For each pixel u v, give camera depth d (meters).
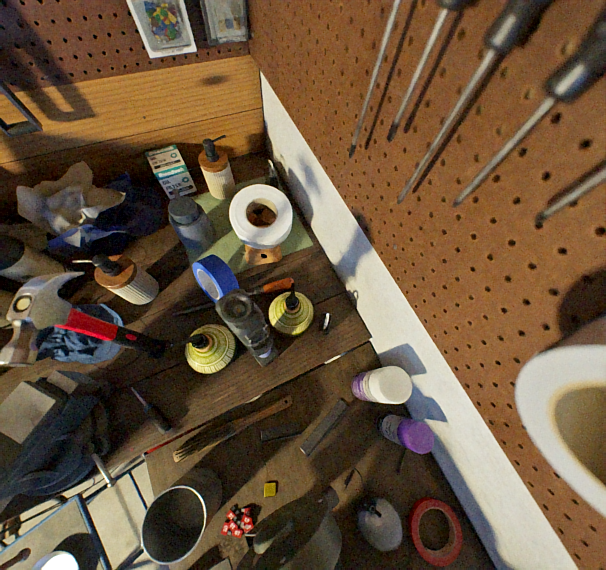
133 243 0.685
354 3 0.274
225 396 0.566
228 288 0.565
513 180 0.200
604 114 0.145
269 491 0.530
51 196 0.530
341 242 0.603
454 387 0.416
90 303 0.616
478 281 0.266
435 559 0.501
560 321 0.208
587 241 0.174
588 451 0.149
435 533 0.531
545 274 0.205
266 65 0.545
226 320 0.281
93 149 0.636
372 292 0.555
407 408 0.624
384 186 0.345
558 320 0.210
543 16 0.152
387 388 0.441
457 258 0.279
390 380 0.447
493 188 0.216
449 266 0.294
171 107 0.632
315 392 0.613
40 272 0.530
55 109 0.541
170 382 0.566
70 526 0.816
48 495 0.476
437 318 0.350
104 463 0.502
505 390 0.289
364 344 0.728
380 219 0.382
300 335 0.632
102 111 0.579
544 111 0.146
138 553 0.921
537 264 0.208
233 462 0.546
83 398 0.461
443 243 0.289
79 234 0.535
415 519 0.523
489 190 0.220
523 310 0.233
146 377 0.567
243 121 0.742
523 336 0.243
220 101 0.669
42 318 0.301
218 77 0.621
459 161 0.235
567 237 0.183
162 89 0.593
